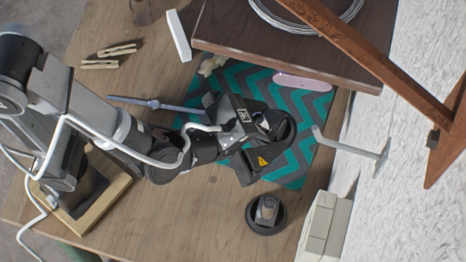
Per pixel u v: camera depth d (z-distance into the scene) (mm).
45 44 781
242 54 756
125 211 1138
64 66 789
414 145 465
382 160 588
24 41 754
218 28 764
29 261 1840
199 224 1132
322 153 1188
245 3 778
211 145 963
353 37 308
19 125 863
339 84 754
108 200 1129
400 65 643
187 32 1281
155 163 798
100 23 1287
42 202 1125
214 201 1149
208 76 1235
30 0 2193
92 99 826
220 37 759
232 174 1169
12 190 1148
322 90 1227
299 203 1150
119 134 850
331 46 758
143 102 1218
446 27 450
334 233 716
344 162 976
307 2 293
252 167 994
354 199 732
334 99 1231
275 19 757
